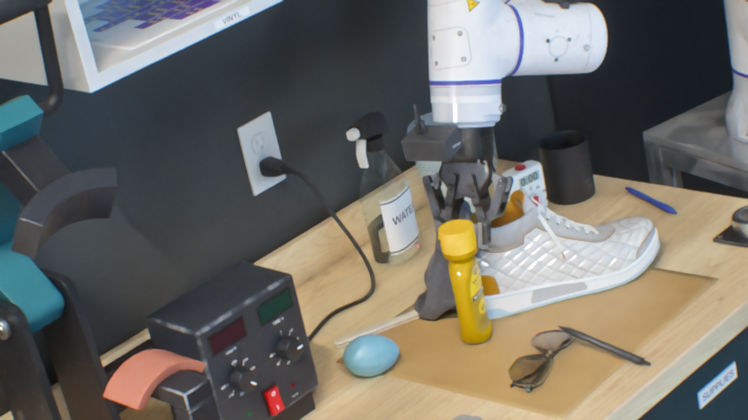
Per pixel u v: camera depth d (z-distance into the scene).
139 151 2.419
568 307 2.384
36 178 1.873
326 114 2.675
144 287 2.462
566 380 2.200
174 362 1.890
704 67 3.557
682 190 2.665
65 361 2.126
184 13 2.142
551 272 2.387
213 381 2.115
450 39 2.248
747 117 2.691
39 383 2.024
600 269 2.396
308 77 2.636
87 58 1.964
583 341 2.286
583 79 3.264
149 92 2.416
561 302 2.403
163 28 2.098
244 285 2.182
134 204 2.426
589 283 2.398
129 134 2.401
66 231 2.347
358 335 2.421
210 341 2.099
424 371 2.301
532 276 2.383
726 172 2.676
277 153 2.605
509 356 2.290
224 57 2.507
